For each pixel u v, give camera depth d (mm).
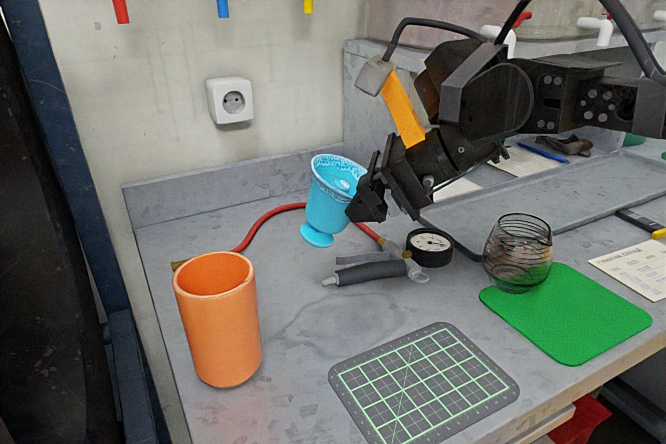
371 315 586
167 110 747
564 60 350
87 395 484
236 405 468
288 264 687
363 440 433
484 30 657
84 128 701
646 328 560
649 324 562
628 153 1024
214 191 821
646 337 548
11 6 476
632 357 542
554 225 776
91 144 716
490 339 547
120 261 826
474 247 718
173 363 518
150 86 719
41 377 480
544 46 743
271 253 713
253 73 787
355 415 454
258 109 821
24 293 527
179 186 786
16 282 526
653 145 1115
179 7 688
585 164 993
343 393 477
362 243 736
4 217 529
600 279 648
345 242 739
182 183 786
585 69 323
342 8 810
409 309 596
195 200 812
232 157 838
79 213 602
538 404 468
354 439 434
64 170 570
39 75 514
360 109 814
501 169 987
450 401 467
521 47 721
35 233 552
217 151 819
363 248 723
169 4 680
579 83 340
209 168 809
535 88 356
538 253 568
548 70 343
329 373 500
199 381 495
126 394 559
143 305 889
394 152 479
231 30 738
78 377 498
